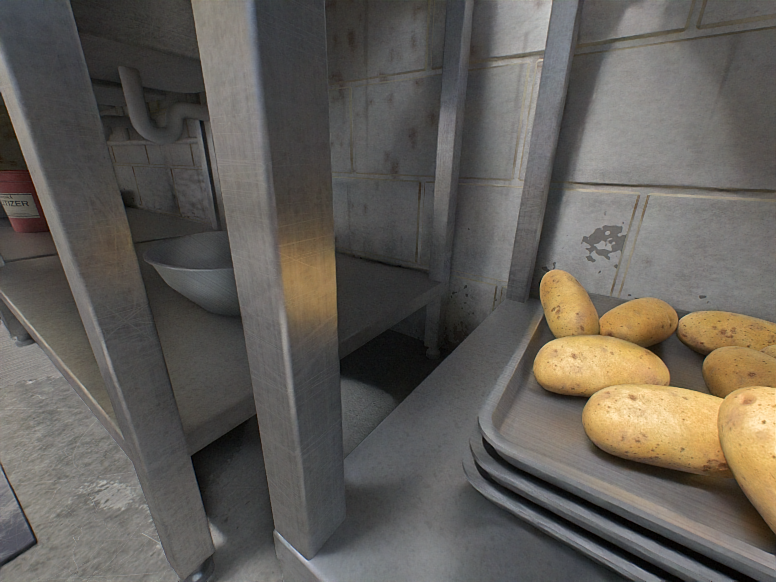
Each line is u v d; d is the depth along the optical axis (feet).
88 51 1.932
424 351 2.680
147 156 4.826
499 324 1.711
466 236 2.327
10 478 1.544
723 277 1.619
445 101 1.947
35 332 1.532
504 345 1.510
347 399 2.114
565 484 0.630
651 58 1.546
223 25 0.371
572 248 1.964
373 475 0.864
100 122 0.683
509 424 0.800
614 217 1.803
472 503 0.798
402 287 2.195
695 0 1.424
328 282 0.534
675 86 1.527
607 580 0.655
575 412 0.850
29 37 0.582
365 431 1.864
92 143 0.679
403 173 2.472
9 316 2.511
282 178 0.421
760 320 1.027
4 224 3.903
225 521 1.382
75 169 0.667
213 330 1.582
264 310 0.494
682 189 1.622
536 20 1.750
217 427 1.075
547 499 0.643
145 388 0.868
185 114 2.580
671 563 0.544
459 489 0.832
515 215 2.097
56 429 1.828
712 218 1.582
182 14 1.943
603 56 1.641
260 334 0.522
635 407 0.657
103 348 0.775
